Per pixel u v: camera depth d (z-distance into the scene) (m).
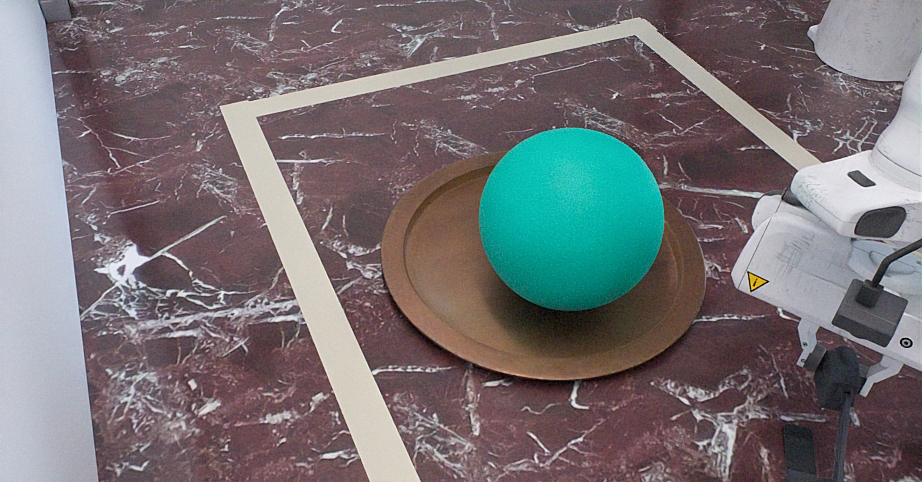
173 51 1.152
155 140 0.992
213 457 0.664
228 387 0.717
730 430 0.692
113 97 1.061
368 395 0.713
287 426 0.688
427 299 0.800
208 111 1.041
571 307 0.730
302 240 0.862
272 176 0.942
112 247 0.849
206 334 0.762
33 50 0.987
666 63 1.150
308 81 1.099
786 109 1.066
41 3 1.185
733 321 0.785
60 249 0.776
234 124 1.020
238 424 0.689
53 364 0.604
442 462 0.664
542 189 0.684
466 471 0.659
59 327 0.666
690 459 0.670
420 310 0.769
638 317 0.786
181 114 1.035
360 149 0.985
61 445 0.557
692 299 0.785
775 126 1.036
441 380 0.727
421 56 1.153
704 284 0.800
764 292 0.617
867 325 0.506
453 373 0.733
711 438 0.686
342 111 1.046
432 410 0.703
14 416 0.465
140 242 0.855
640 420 0.698
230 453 0.668
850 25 1.112
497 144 0.997
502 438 0.682
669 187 0.939
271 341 0.757
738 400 0.715
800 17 1.261
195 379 0.723
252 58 1.141
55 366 0.609
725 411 0.706
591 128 1.026
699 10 1.274
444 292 0.807
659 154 0.987
